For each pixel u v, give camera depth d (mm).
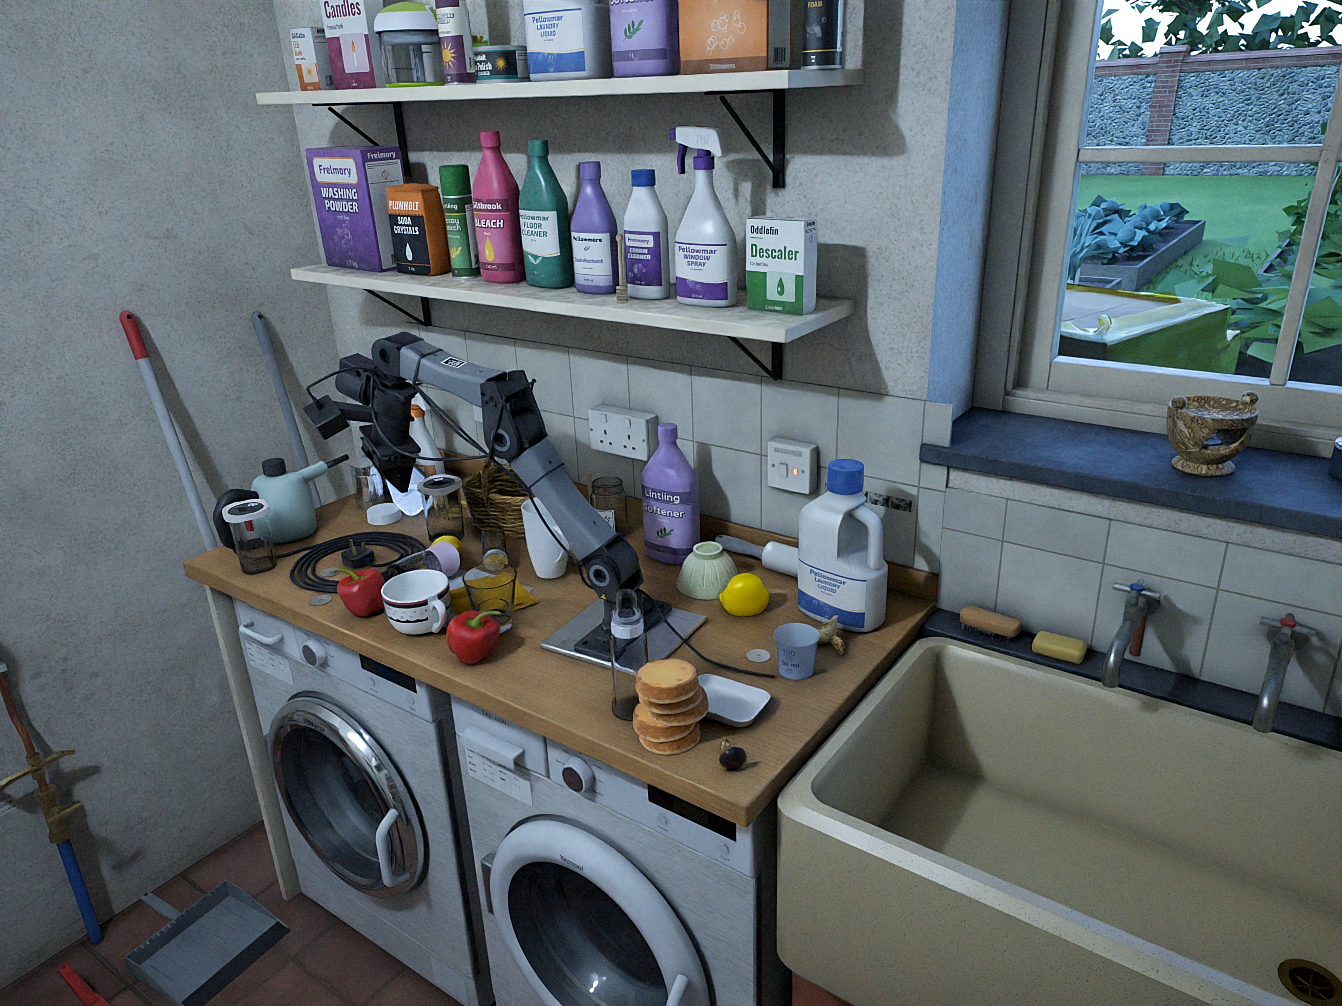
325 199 1999
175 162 2039
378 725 1797
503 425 1500
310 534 2002
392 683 1707
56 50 1830
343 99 1779
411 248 1909
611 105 1717
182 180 2057
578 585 1761
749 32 1351
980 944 1112
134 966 2088
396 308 2119
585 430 2017
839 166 1510
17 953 2114
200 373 2171
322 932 2198
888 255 1512
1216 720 1357
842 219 1536
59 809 2032
